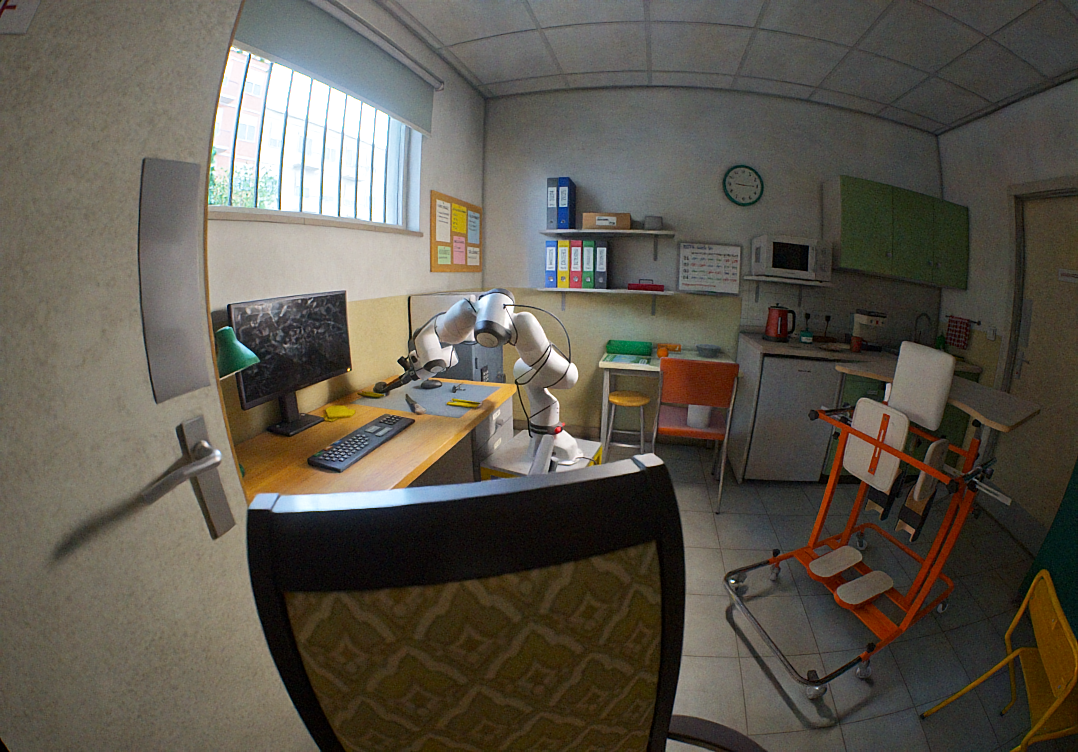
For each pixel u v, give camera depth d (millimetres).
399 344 1986
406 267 1981
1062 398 908
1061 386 922
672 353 2607
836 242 2082
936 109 1460
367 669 278
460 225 2495
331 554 303
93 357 226
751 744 352
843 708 735
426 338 1468
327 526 313
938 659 738
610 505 394
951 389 914
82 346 210
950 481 655
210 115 319
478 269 2849
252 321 934
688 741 388
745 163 2326
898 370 1003
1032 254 1112
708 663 1061
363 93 1355
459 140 2342
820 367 2000
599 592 357
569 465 1451
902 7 778
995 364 1499
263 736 358
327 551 303
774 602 1297
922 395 900
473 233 2702
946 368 812
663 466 431
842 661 923
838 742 620
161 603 275
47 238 144
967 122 1382
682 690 966
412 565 321
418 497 360
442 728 285
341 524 319
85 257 200
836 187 1991
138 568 256
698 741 380
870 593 1027
